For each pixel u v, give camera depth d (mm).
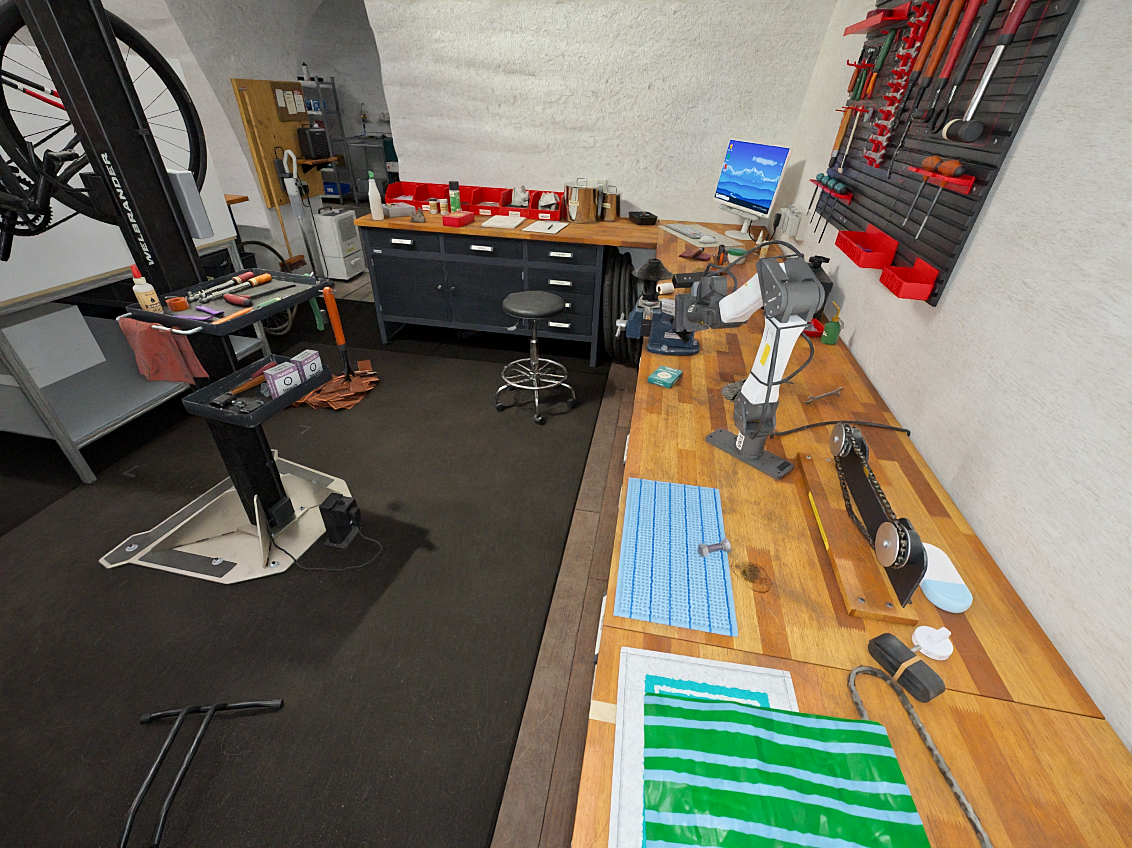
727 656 759
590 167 3373
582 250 3029
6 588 1822
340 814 1285
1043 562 864
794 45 2692
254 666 1600
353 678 1575
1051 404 890
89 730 1438
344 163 7831
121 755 1387
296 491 2109
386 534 2083
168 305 1440
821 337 1768
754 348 1709
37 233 1760
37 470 2360
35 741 1413
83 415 2357
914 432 1301
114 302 3560
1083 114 910
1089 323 837
